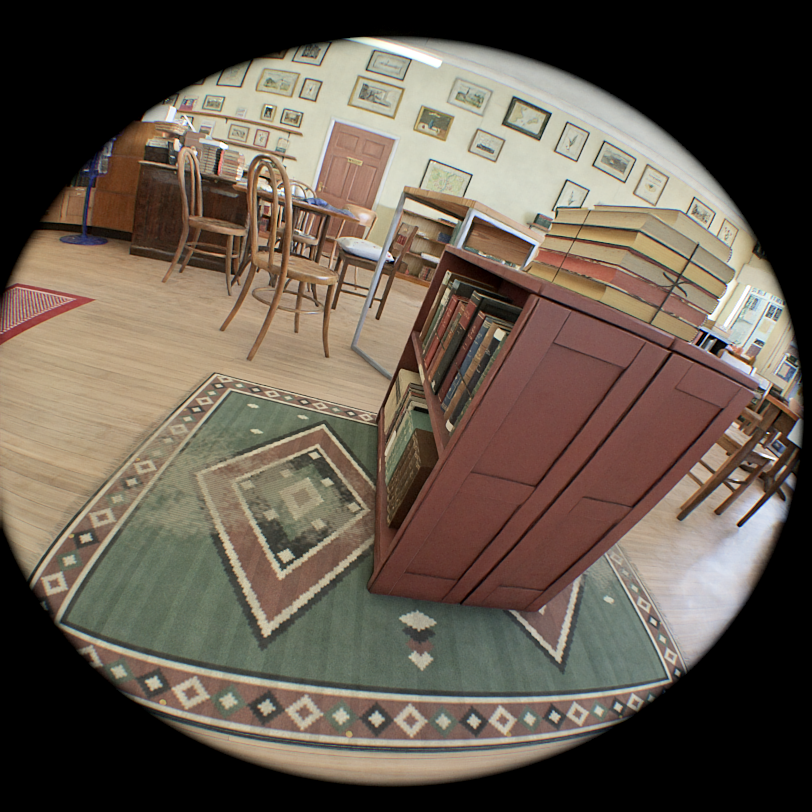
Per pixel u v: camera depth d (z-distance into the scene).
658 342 0.466
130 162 2.441
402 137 4.718
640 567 1.154
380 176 5.017
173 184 2.294
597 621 0.889
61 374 1.078
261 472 1.010
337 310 2.785
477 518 0.658
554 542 0.707
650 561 1.200
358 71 4.179
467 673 0.679
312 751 0.480
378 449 1.268
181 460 0.947
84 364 1.169
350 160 4.879
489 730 0.580
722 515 1.744
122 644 0.521
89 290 1.721
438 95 4.391
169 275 2.148
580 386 0.504
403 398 1.123
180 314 1.802
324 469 1.106
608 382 0.501
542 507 0.637
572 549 0.724
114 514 0.735
